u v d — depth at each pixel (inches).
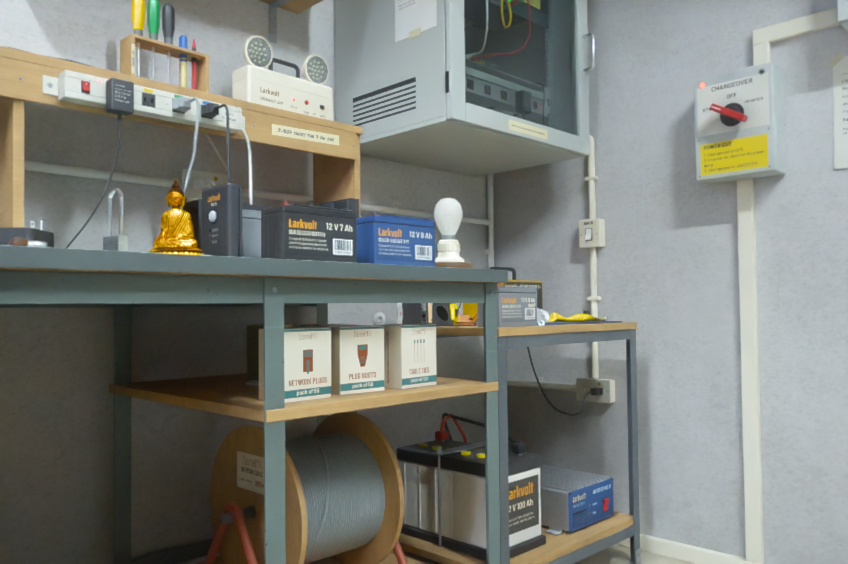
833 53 67.98
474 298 55.56
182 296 38.49
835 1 67.92
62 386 57.67
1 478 54.39
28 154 56.38
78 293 34.70
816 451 68.60
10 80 47.84
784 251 70.88
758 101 69.59
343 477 54.73
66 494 57.64
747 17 73.73
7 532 54.57
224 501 56.63
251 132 60.91
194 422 65.64
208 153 67.43
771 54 72.00
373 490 56.26
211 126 57.38
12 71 47.94
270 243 44.74
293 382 45.63
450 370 90.36
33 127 56.70
